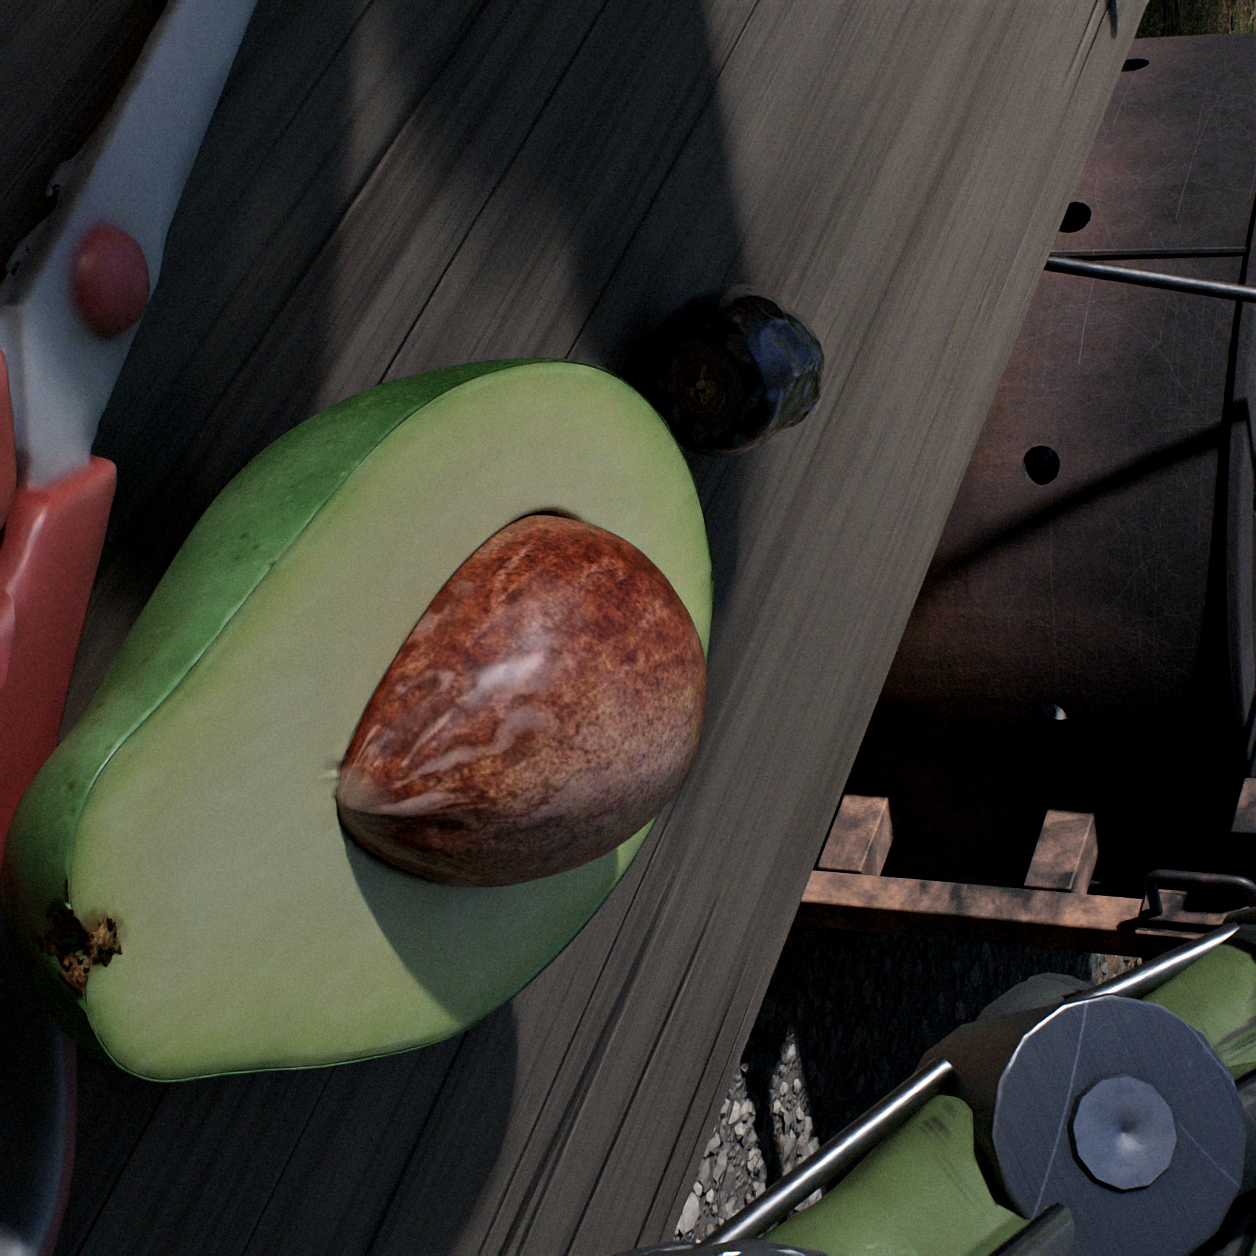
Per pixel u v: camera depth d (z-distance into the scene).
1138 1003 0.188
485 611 0.287
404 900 0.293
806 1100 2.632
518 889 0.312
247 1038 0.274
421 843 0.283
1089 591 2.256
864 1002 2.761
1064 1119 0.185
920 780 2.405
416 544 0.285
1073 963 3.397
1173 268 2.248
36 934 0.253
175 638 0.263
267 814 0.271
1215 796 2.294
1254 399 2.207
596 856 0.300
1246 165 2.274
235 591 0.265
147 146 0.288
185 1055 0.266
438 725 0.281
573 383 0.306
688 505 0.331
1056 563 2.262
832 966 2.678
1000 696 2.321
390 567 0.282
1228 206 2.256
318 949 0.282
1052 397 2.261
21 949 0.256
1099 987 0.196
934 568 2.307
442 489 0.288
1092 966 3.476
